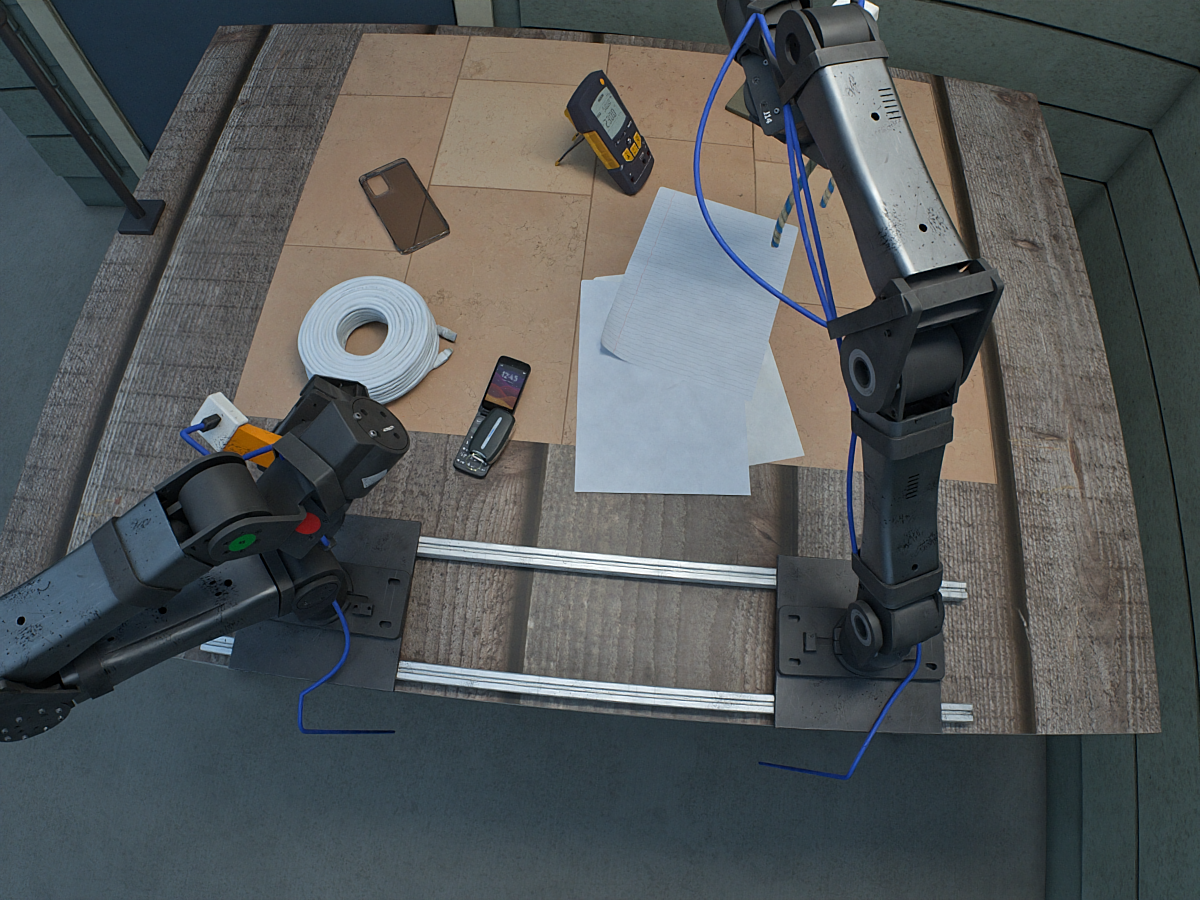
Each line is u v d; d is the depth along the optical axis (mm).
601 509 847
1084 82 1199
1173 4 1007
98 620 462
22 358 1734
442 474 858
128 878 1292
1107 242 1408
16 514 821
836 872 1349
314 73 1111
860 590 675
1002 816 1388
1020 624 805
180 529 525
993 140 1096
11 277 1832
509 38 1145
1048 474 877
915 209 476
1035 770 1423
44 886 1269
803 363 926
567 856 1354
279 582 621
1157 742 1093
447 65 1118
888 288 470
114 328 924
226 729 1420
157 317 931
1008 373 931
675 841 1370
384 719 1443
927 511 600
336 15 1300
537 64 1121
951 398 538
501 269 967
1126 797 1140
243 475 505
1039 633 801
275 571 624
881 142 483
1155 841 1040
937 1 1125
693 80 1116
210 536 478
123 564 465
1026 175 1070
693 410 895
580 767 1420
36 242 1879
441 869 1337
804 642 754
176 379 896
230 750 1404
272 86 1099
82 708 1417
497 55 1128
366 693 1461
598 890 1331
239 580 610
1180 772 1022
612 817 1385
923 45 1203
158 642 557
